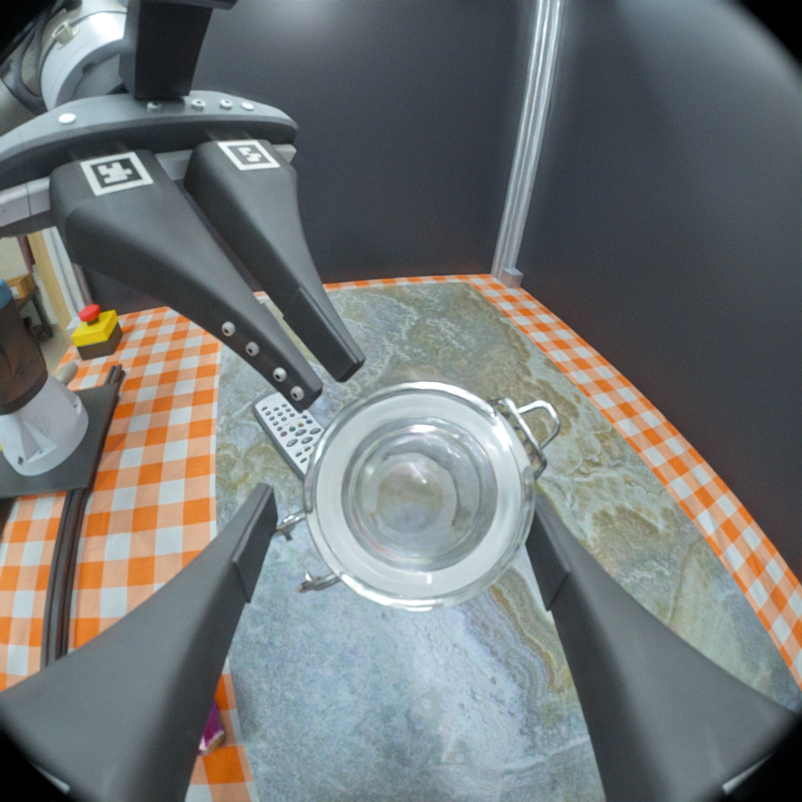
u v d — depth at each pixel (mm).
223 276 86
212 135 107
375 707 216
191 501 340
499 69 529
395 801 158
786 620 229
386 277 776
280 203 110
